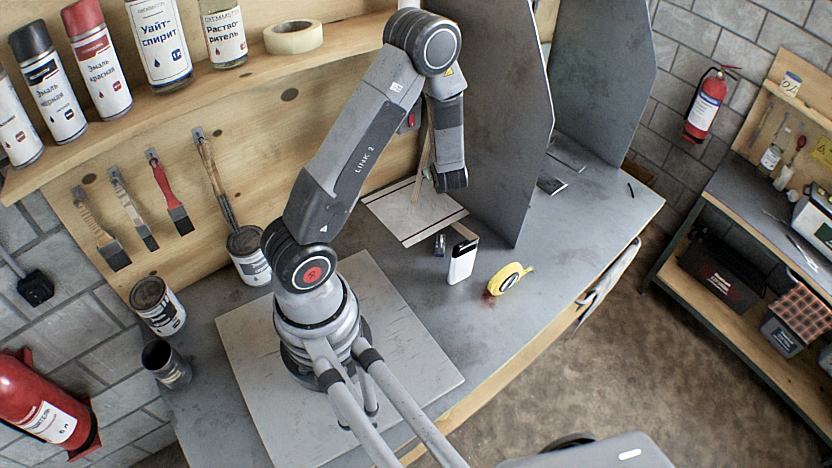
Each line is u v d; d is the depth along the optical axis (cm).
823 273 106.5
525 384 165.0
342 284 69.4
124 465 124.5
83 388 90.3
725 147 171.5
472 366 83.4
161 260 85.5
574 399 158.8
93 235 68.8
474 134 98.5
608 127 130.2
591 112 133.4
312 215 50.9
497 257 104.9
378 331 87.4
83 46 40.2
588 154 140.6
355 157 49.5
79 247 69.9
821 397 121.8
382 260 103.7
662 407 151.9
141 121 49.2
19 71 41.2
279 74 60.2
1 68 33.7
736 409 145.0
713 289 171.2
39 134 49.7
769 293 171.0
